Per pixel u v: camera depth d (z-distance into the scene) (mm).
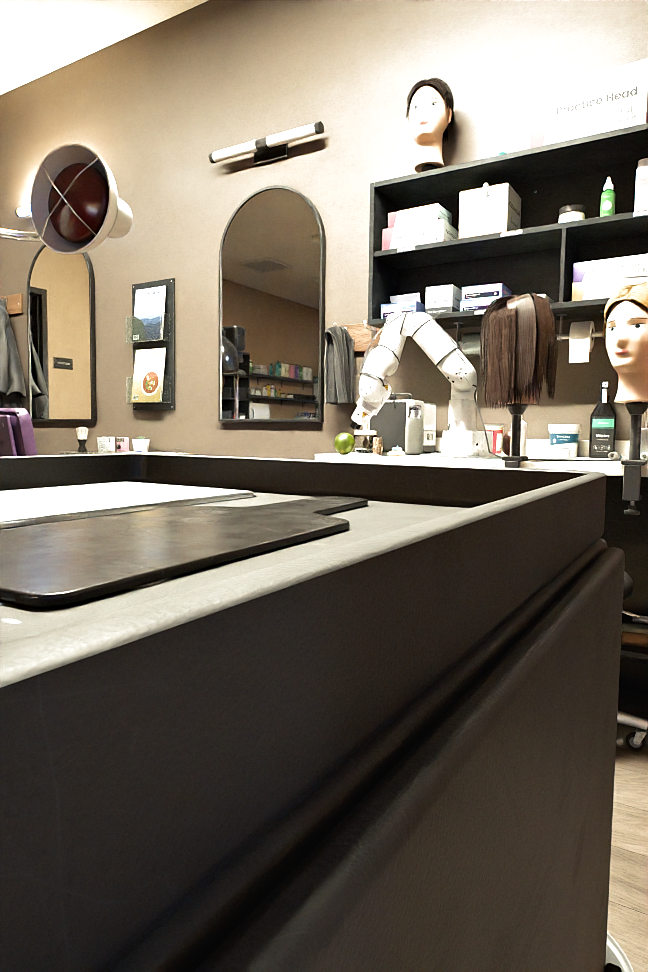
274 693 84
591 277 2022
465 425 1969
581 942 258
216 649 74
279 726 86
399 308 2362
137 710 64
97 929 61
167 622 67
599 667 263
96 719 60
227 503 395
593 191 2167
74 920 59
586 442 2212
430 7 2437
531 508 200
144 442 3267
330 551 106
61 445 3751
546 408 2295
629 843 1368
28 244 3809
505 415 2373
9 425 1673
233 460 488
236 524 279
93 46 3368
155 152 3227
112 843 62
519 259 2308
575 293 2046
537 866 176
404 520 328
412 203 2511
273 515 311
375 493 425
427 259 2403
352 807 105
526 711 156
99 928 61
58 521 309
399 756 121
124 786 63
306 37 2730
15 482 450
